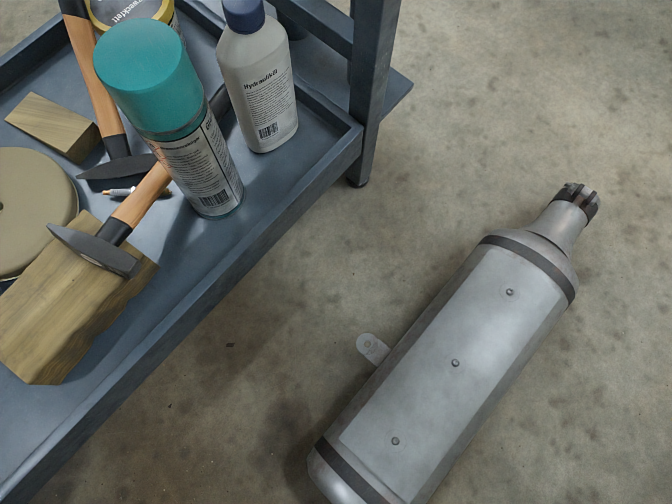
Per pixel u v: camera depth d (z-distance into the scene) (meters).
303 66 0.641
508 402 0.626
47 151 0.565
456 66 0.788
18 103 0.585
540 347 0.648
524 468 0.602
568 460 0.605
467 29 0.811
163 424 0.614
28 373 0.435
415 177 0.725
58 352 0.444
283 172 0.560
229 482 0.594
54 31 0.591
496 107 0.764
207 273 0.521
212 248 0.530
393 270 0.680
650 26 0.817
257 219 0.541
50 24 0.585
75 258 0.469
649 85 0.780
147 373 0.516
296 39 0.652
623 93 0.775
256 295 0.667
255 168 0.561
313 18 0.508
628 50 0.801
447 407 0.509
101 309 0.464
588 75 0.785
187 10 0.615
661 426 0.619
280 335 0.650
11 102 0.585
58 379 0.472
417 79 0.779
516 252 0.576
